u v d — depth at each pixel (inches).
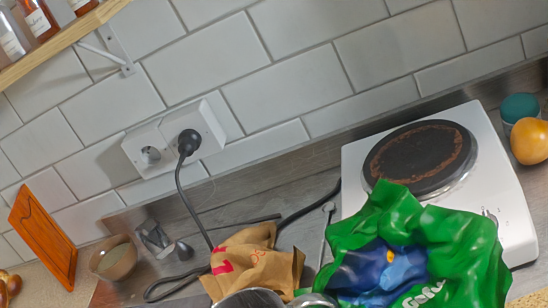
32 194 37.69
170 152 32.52
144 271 33.45
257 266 24.42
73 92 32.70
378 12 27.93
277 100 31.72
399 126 28.23
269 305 19.50
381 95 30.81
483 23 27.41
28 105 33.59
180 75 31.35
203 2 28.60
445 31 28.04
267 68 30.64
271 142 33.44
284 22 28.87
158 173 33.55
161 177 35.89
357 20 28.34
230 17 29.03
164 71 31.29
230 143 33.85
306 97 31.43
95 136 34.49
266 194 34.53
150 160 33.62
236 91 31.64
